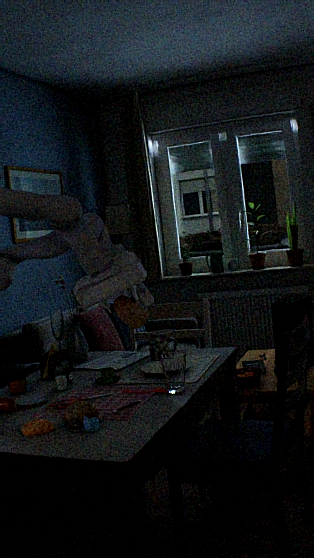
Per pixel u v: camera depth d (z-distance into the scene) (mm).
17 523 2319
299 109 4120
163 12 2814
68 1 2520
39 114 3829
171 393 1709
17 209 1282
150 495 2519
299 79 4089
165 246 4753
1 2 2399
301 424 2027
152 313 2763
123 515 1230
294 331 1697
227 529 1794
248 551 1918
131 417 1511
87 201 4440
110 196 4775
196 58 3723
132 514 1221
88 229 1401
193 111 4416
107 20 2846
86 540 1511
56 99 4070
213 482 1796
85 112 4515
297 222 4310
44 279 3753
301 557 1811
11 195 1274
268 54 3740
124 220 4463
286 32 3274
